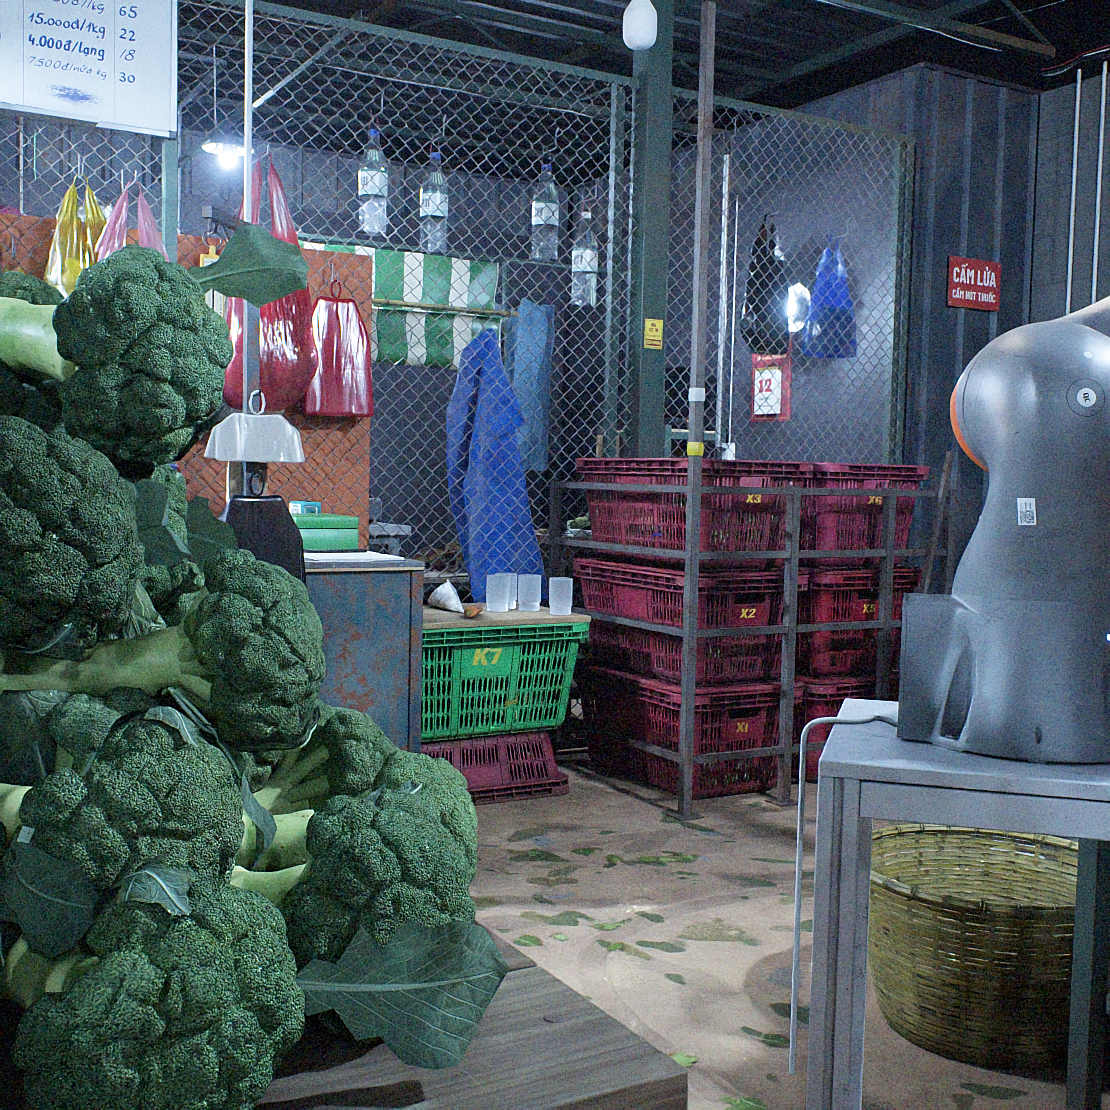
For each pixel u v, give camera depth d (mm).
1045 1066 2114
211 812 810
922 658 1363
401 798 872
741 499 3785
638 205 4422
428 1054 753
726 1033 2224
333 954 791
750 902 2915
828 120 4835
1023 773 1222
